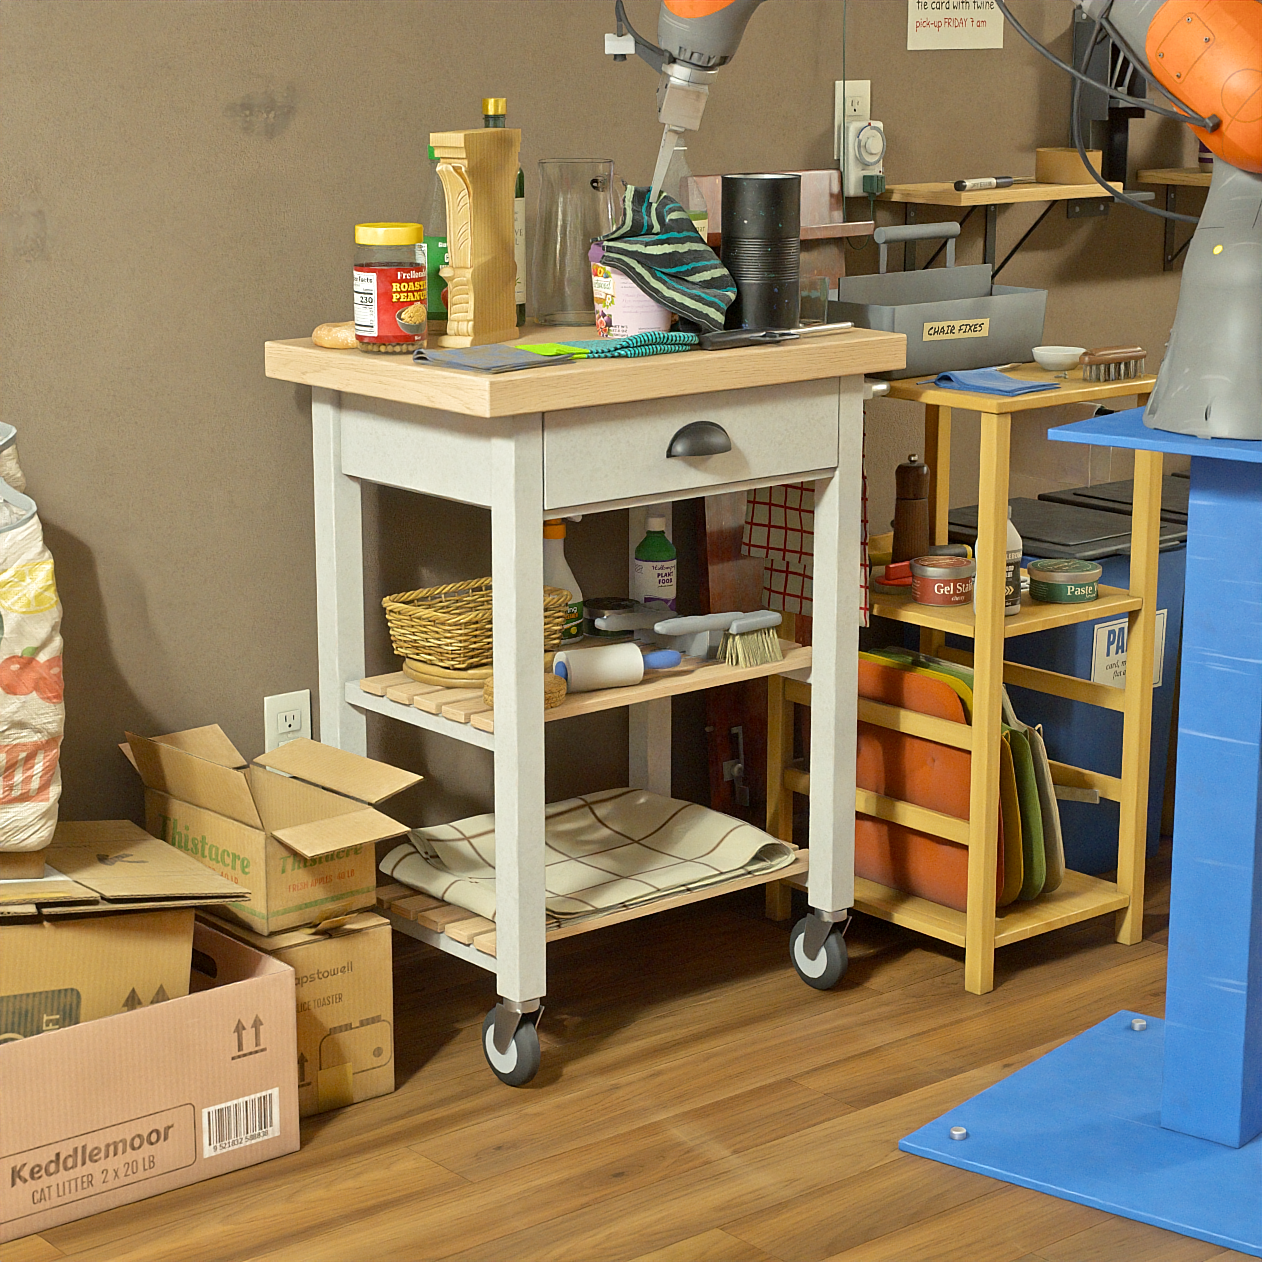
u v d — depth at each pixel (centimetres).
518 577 317.8
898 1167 312.2
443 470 327.3
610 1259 289.4
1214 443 290.1
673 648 360.5
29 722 293.9
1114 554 401.1
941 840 373.4
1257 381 291.5
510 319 342.1
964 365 373.6
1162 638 414.5
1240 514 300.1
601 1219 298.9
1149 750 380.6
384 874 376.2
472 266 332.3
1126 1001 364.1
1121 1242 293.5
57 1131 294.9
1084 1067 338.3
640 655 340.6
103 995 301.1
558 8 370.2
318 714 364.5
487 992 367.2
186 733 348.0
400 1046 348.4
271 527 354.6
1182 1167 309.3
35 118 323.5
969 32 421.5
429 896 349.6
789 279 342.2
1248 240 292.8
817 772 359.6
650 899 347.4
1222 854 308.8
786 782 390.3
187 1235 295.1
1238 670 303.6
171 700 349.3
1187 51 286.6
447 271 332.3
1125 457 463.1
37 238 326.3
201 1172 308.1
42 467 331.9
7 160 322.1
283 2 342.5
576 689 337.5
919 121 418.0
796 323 344.9
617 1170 311.4
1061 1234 295.4
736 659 353.8
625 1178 309.3
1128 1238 294.4
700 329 347.2
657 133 385.1
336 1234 295.3
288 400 353.0
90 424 335.1
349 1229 296.5
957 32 419.8
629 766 389.8
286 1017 312.0
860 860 387.7
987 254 432.2
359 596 349.2
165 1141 304.1
